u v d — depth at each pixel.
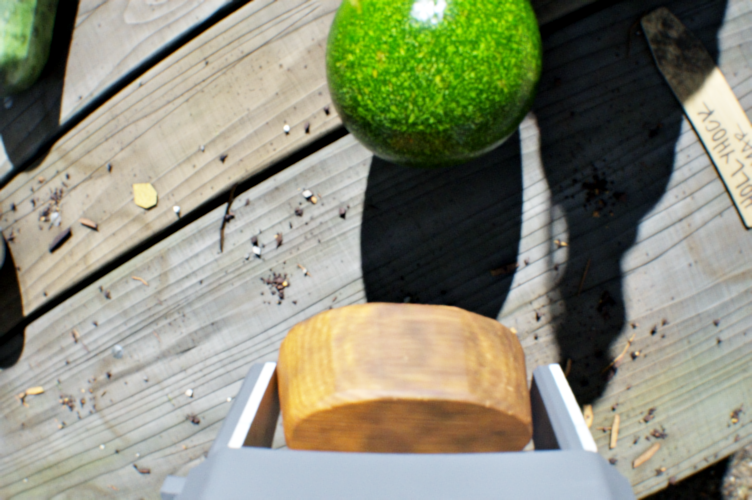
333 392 0.165
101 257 0.290
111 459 0.308
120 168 0.282
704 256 0.228
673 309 0.234
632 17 0.223
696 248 0.229
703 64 0.216
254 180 0.275
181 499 0.128
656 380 0.239
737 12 0.211
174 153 0.274
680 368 0.236
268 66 0.259
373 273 0.260
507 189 0.244
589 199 0.236
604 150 0.233
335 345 0.177
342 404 0.163
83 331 0.299
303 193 0.261
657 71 0.223
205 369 0.285
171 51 0.276
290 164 0.281
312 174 0.261
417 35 0.149
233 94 0.264
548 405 0.170
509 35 0.153
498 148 0.243
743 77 0.214
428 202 0.252
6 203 0.302
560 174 0.238
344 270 0.263
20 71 0.254
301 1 0.252
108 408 0.302
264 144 0.264
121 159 0.281
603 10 0.226
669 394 0.238
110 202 0.285
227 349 0.280
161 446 0.298
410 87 0.153
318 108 0.257
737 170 0.218
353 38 0.158
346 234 0.261
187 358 0.286
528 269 0.246
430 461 0.130
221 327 0.280
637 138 0.229
